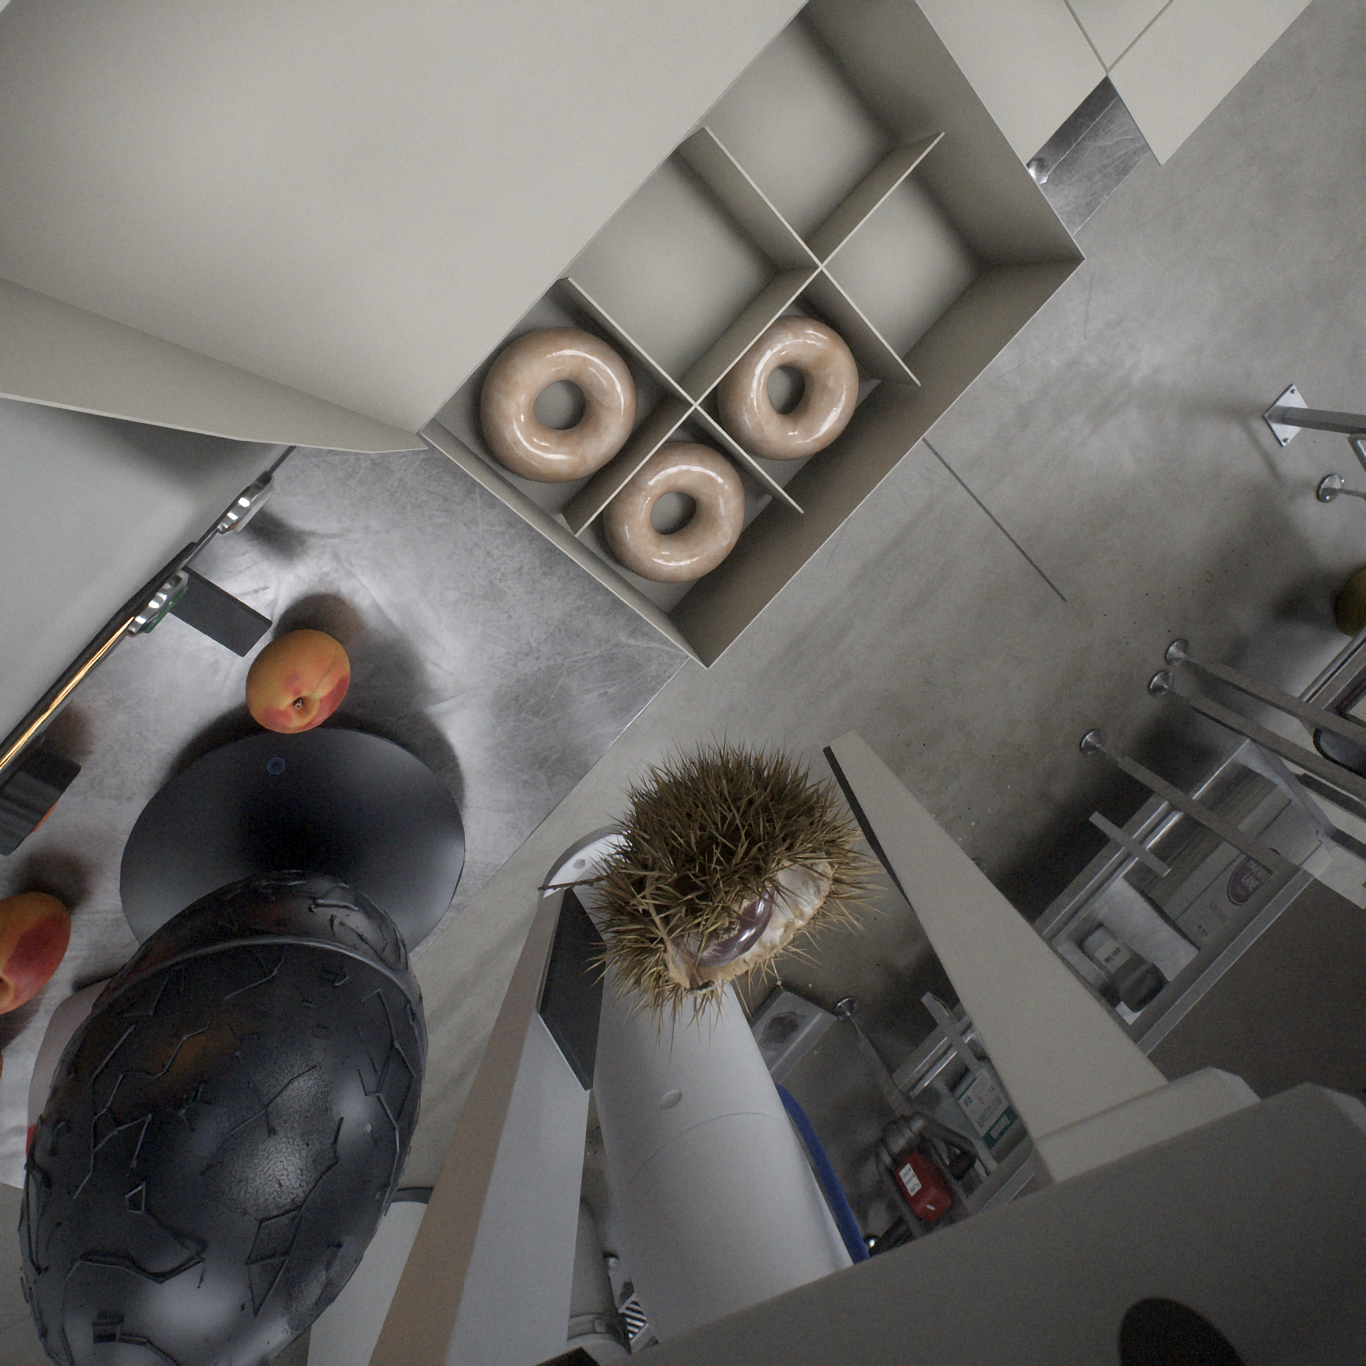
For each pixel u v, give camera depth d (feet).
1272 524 5.841
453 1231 0.282
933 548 5.109
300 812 1.120
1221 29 1.133
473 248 0.711
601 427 1.107
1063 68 1.087
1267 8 1.144
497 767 1.321
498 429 1.070
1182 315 5.133
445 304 0.747
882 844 0.337
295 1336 0.721
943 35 1.031
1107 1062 0.201
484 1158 0.307
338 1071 0.751
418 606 1.213
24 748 0.768
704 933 0.395
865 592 5.062
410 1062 0.841
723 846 0.424
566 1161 0.338
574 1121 0.359
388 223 0.582
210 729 1.180
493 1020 5.193
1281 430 5.592
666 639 1.340
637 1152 0.938
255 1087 0.706
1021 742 5.765
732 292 1.199
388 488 1.154
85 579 0.419
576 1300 5.161
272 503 1.118
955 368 1.162
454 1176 0.308
